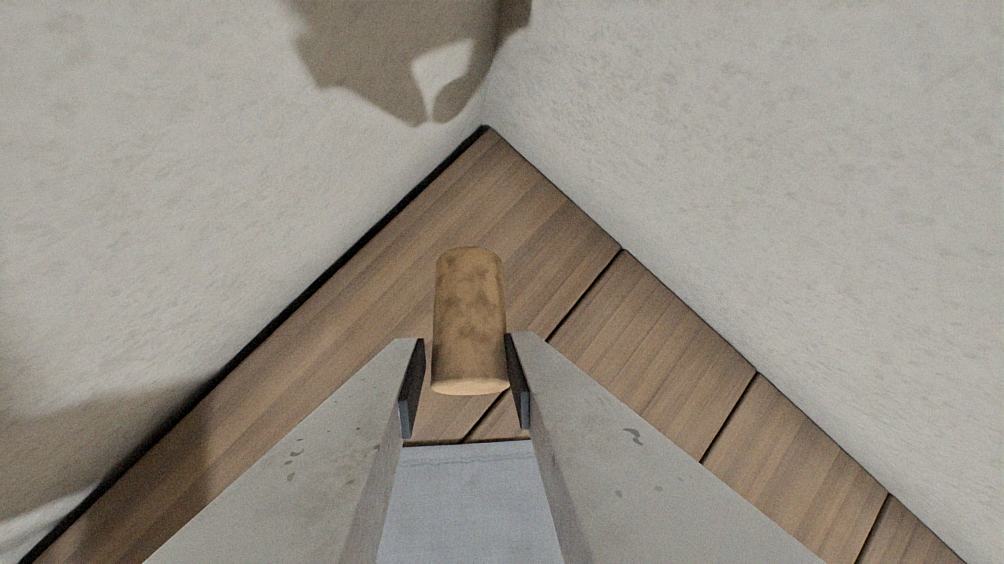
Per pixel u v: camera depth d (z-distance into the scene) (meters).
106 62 0.075
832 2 0.100
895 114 0.108
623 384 0.257
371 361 0.086
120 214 0.102
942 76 0.095
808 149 0.133
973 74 0.091
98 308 0.120
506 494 0.232
